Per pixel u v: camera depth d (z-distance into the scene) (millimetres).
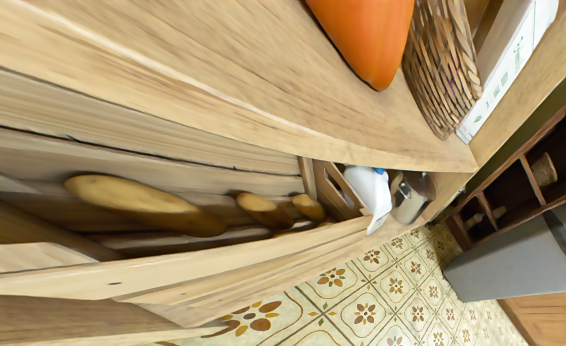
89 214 271
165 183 304
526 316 1304
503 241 729
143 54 81
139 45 82
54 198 267
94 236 265
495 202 1343
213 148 292
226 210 337
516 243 623
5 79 221
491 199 1261
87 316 214
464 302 1012
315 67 145
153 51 84
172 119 92
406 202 605
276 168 354
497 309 1419
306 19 157
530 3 351
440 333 789
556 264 586
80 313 214
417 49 268
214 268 202
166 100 88
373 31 159
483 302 1275
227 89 94
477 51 492
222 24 107
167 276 183
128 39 81
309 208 397
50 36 75
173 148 277
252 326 378
